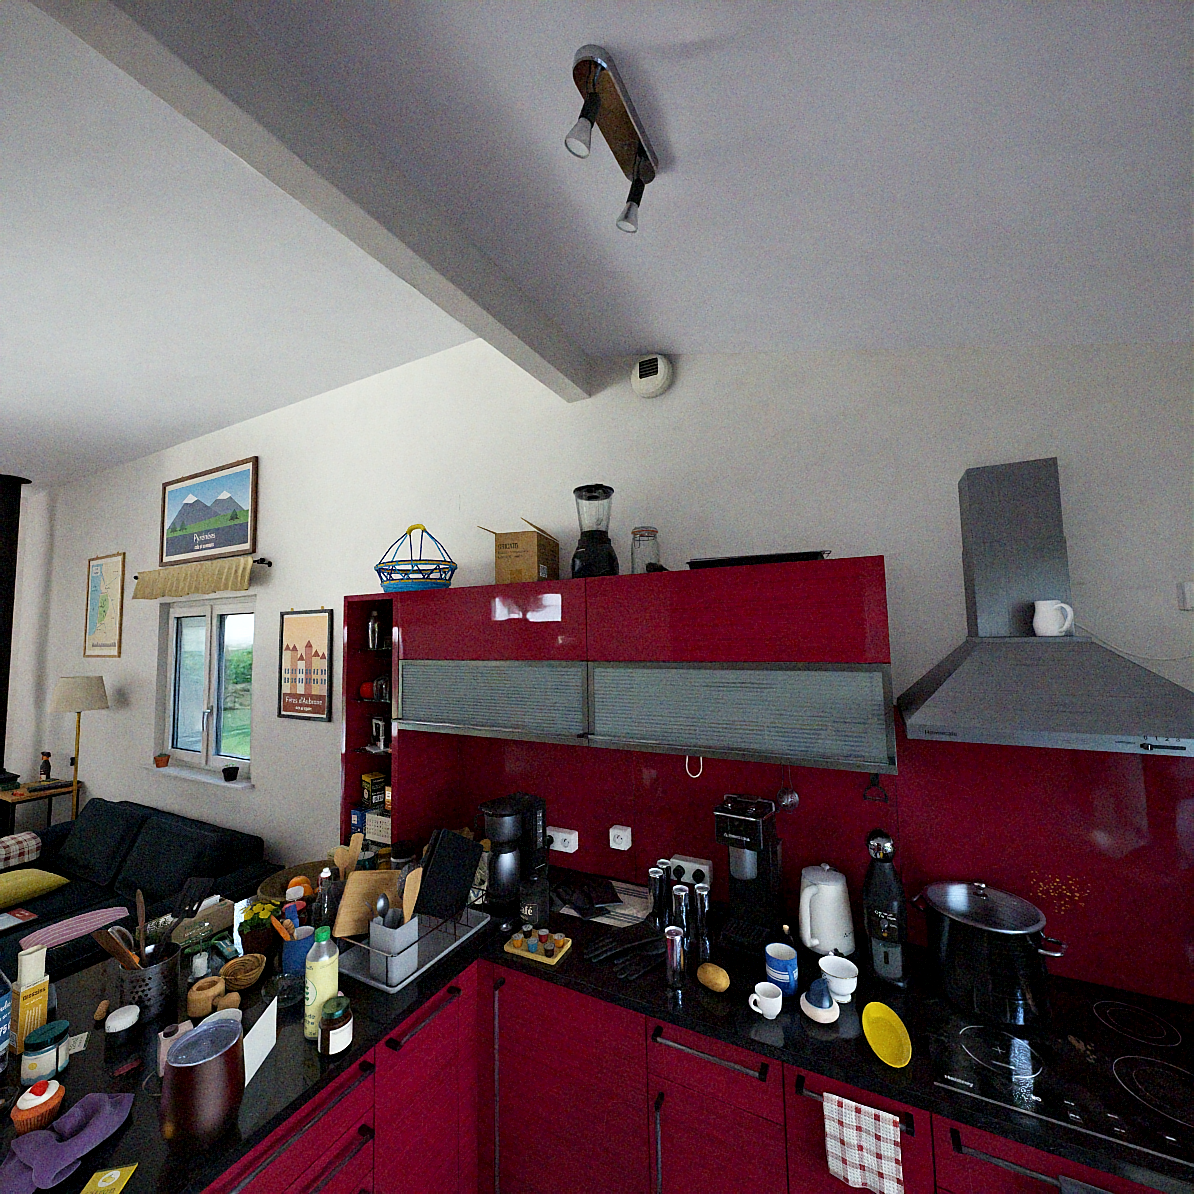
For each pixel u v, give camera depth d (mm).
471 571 2493
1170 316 1313
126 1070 1182
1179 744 1006
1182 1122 1006
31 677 4876
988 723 1153
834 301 1526
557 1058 1494
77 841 3283
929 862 1587
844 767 1390
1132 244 1119
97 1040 1274
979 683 1247
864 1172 1096
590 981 1454
